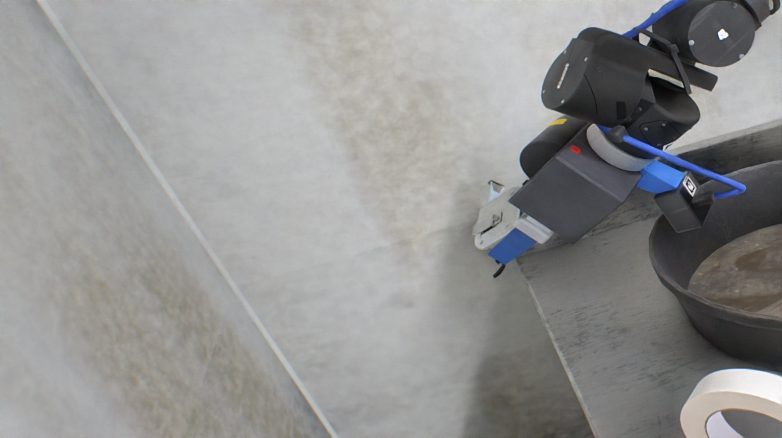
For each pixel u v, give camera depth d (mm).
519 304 804
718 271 660
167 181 621
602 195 515
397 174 692
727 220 703
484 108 697
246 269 676
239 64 604
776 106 822
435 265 746
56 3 542
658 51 501
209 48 591
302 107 636
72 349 409
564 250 749
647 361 560
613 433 494
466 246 750
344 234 697
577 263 719
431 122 684
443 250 743
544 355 845
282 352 723
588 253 735
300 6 603
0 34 469
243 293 685
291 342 723
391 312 750
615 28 713
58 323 406
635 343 584
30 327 382
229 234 658
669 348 571
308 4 605
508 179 737
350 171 675
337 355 747
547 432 896
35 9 528
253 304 692
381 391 784
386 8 628
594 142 538
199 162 624
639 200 772
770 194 716
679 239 652
